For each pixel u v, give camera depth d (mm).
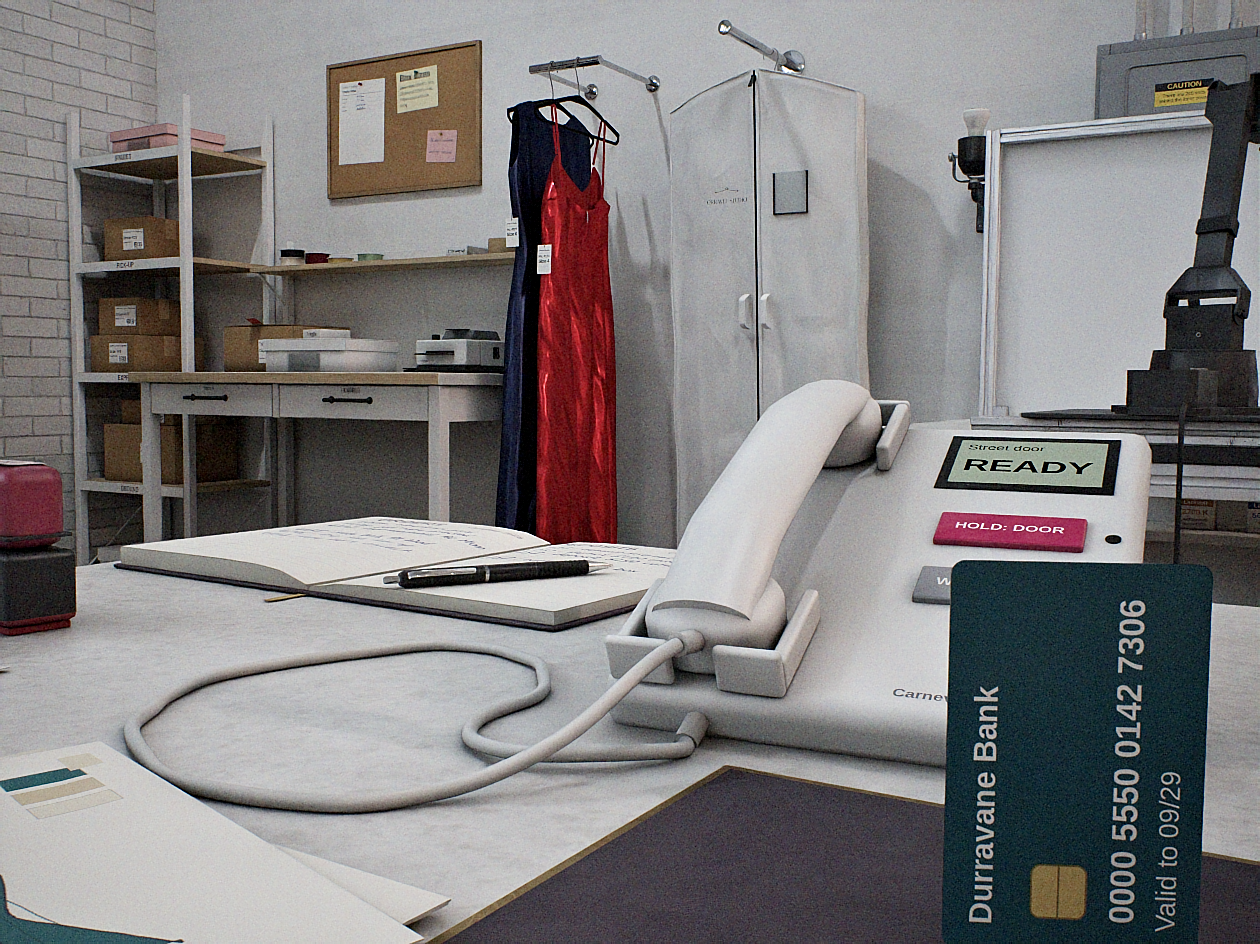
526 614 627
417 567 794
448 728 442
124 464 4306
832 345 3149
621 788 378
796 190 3127
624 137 3617
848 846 331
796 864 319
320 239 4251
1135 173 2544
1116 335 2580
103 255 4460
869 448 554
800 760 408
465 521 3998
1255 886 307
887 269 3237
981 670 265
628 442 3669
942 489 525
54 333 4306
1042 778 265
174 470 4188
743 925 282
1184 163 2497
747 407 3277
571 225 3316
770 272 3196
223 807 358
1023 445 547
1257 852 330
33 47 4193
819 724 411
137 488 4203
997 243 2665
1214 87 1659
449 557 825
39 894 284
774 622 428
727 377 3296
